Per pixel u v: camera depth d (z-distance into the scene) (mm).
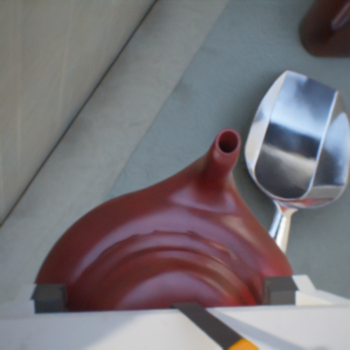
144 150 518
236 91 551
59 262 250
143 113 530
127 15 492
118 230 248
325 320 180
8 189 441
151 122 529
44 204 490
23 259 474
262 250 253
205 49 559
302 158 540
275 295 225
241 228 253
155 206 251
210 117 539
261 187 489
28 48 316
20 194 486
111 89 532
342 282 513
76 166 505
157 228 248
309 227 523
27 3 282
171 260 234
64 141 510
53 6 317
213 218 251
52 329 179
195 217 250
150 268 231
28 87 353
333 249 521
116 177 508
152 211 250
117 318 185
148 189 256
